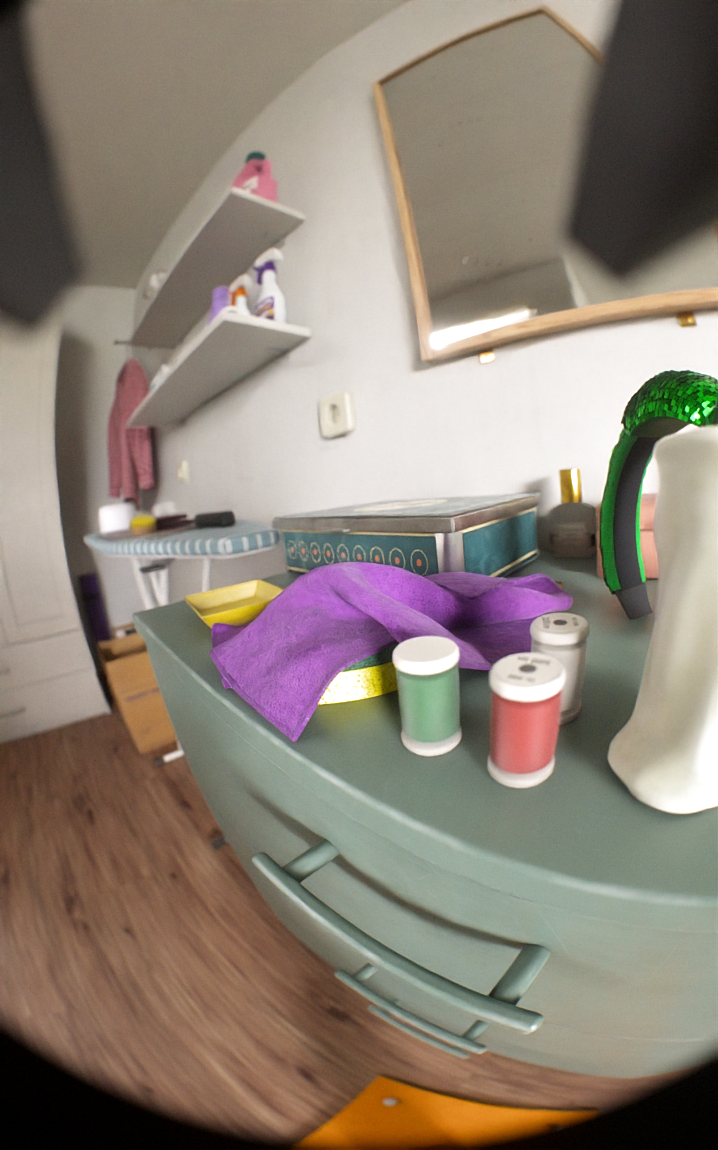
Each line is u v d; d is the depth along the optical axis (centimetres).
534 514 40.5
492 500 36.6
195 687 21.0
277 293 67.8
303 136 66.1
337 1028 18.5
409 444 60.7
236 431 98.0
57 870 40.2
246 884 55.9
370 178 55.8
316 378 73.4
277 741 14.2
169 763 101.5
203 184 109.5
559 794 9.1
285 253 75.6
